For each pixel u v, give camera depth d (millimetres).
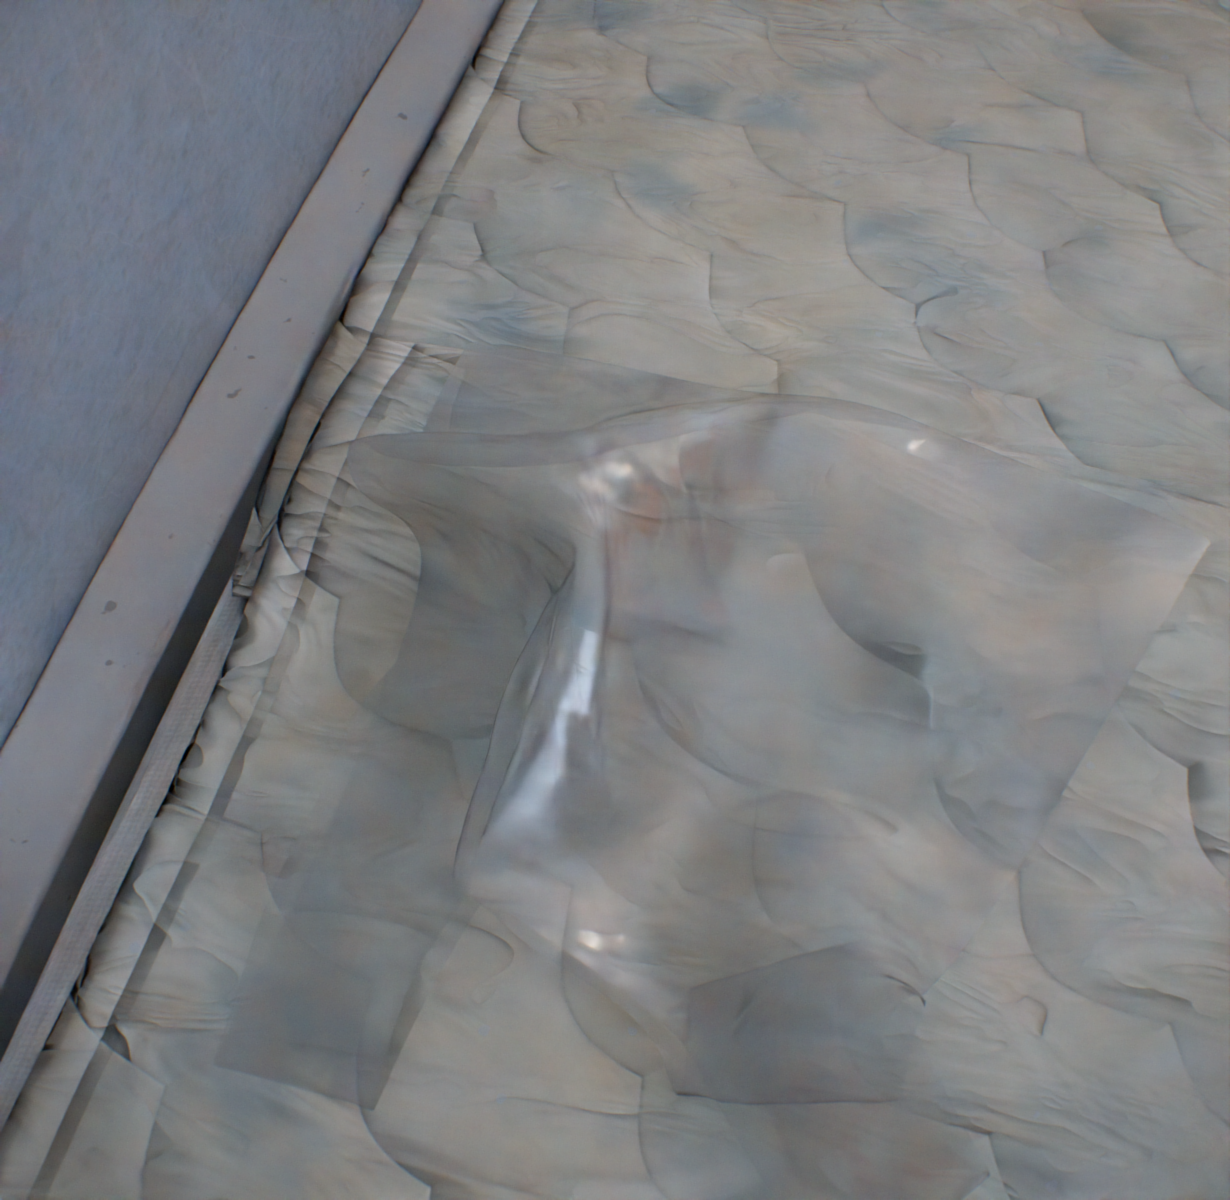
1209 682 608
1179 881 582
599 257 777
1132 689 611
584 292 764
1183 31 897
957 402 724
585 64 869
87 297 720
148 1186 520
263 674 633
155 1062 545
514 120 843
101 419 756
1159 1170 522
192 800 605
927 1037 550
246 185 858
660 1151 529
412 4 1042
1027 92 860
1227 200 809
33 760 715
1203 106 855
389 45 1018
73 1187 519
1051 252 784
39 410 699
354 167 952
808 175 816
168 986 561
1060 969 566
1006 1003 557
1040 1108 535
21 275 663
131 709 733
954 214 797
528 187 808
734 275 772
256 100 848
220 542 793
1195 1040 549
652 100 851
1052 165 822
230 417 835
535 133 835
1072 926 574
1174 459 705
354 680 631
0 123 624
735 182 811
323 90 932
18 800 703
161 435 820
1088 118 847
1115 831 592
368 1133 531
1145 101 856
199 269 825
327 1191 520
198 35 769
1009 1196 519
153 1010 555
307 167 933
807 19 897
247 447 823
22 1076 556
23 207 654
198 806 604
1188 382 734
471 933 573
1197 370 738
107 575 775
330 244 912
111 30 690
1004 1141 529
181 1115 534
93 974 564
